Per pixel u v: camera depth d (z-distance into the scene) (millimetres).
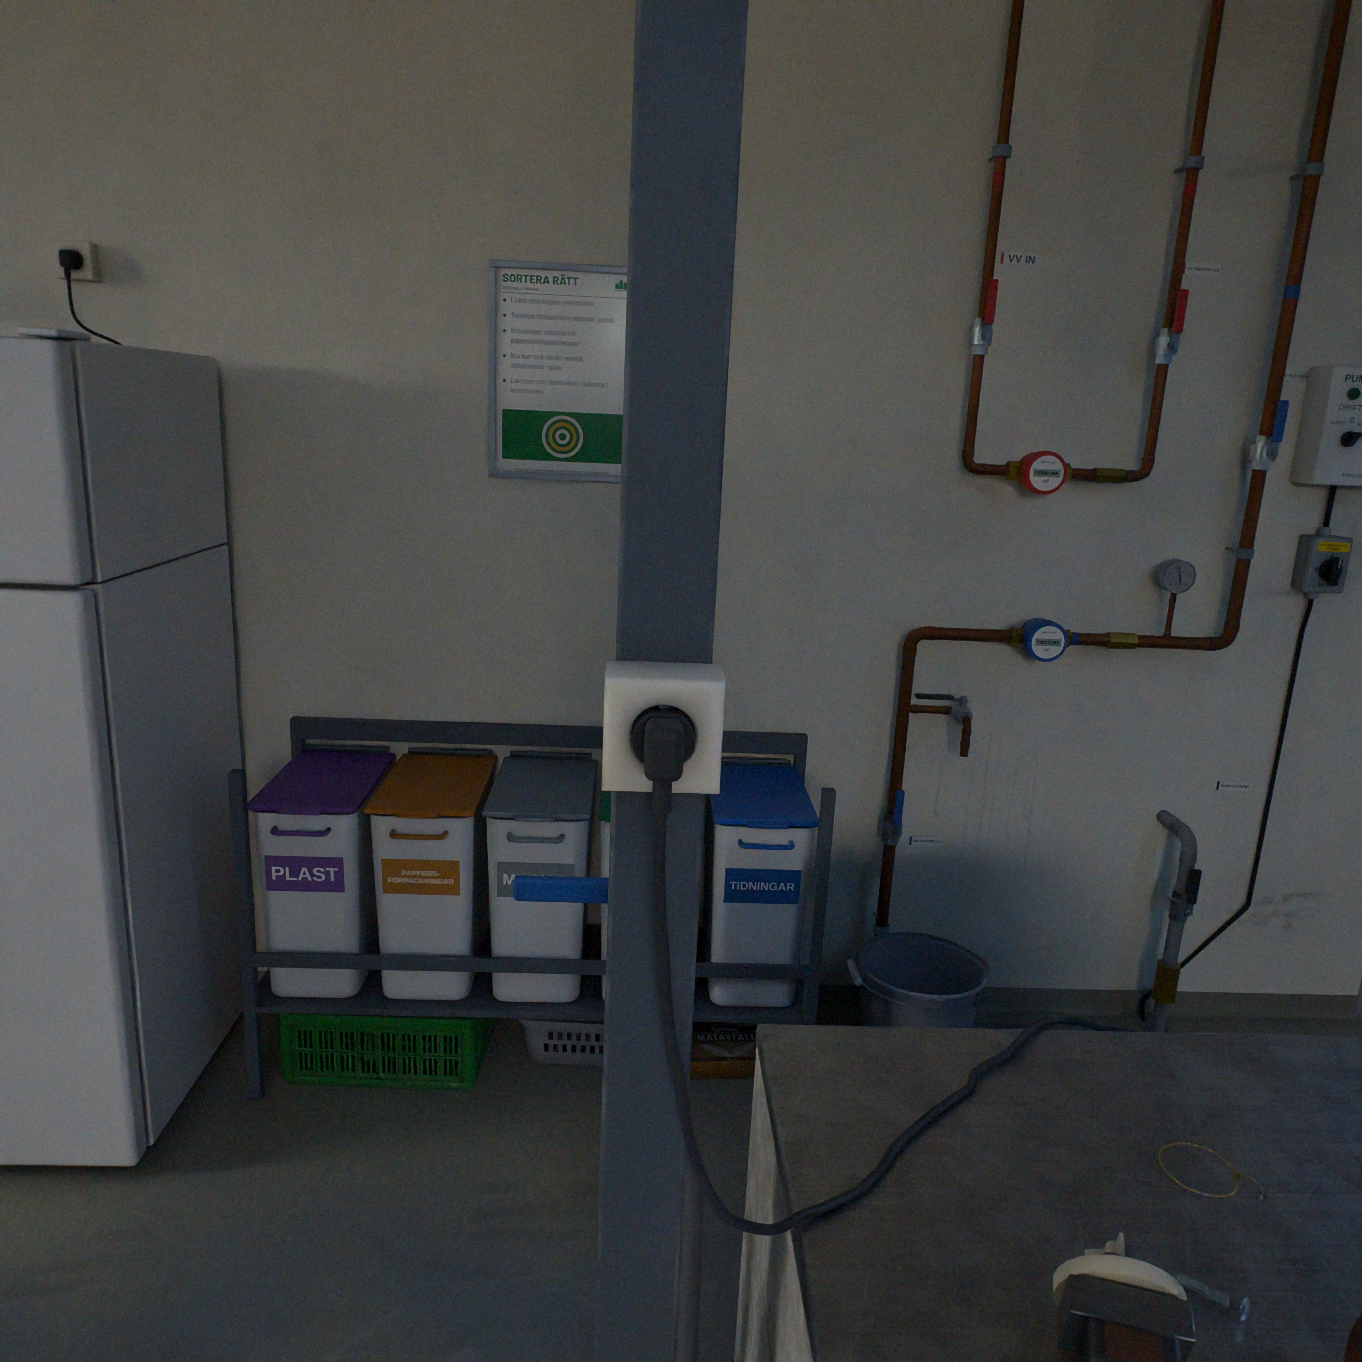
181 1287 1679
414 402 2184
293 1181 1917
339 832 2015
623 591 635
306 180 2072
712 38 562
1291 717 2428
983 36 2050
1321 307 2200
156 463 1855
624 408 610
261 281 2115
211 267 2105
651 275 591
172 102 2029
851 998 2567
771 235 2127
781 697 2372
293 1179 1922
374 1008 2089
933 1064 909
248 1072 2114
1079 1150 809
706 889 2293
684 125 572
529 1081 2233
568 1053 2281
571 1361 1581
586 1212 1876
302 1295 1675
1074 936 2550
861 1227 721
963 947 2355
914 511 2278
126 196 2068
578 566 2282
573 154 2077
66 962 1768
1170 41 2064
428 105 2046
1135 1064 923
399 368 2166
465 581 2281
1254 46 2071
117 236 2085
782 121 2075
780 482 2252
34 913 1744
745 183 2101
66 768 1684
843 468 2249
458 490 2232
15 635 1627
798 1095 859
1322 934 2572
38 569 1603
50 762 1680
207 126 2042
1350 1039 977
